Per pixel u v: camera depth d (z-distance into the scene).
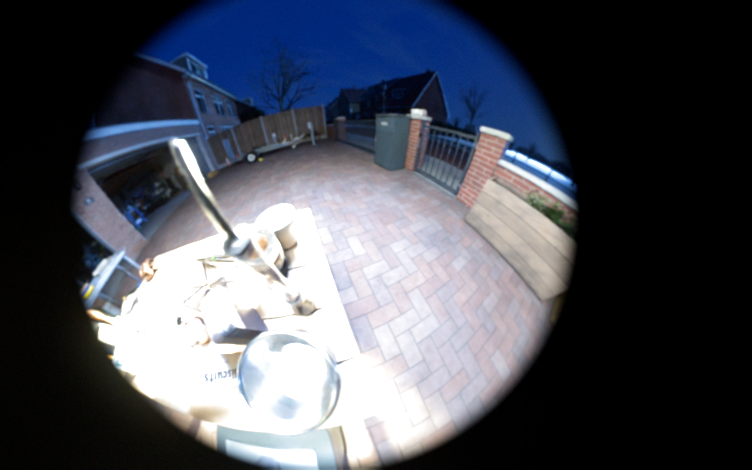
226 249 0.072
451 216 1.101
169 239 1.456
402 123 1.543
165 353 0.050
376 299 0.704
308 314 0.198
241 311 0.159
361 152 3.201
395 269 0.829
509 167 0.519
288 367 0.134
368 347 0.495
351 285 0.803
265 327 0.181
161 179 4.069
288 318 0.204
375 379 0.353
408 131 1.650
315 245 0.335
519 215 0.408
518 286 0.345
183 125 2.801
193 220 1.782
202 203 0.053
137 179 3.233
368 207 1.397
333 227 1.234
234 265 0.307
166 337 0.126
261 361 0.124
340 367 0.132
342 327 0.185
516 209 0.430
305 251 0.324
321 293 0.239
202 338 0.134
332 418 0.067
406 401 0.222
